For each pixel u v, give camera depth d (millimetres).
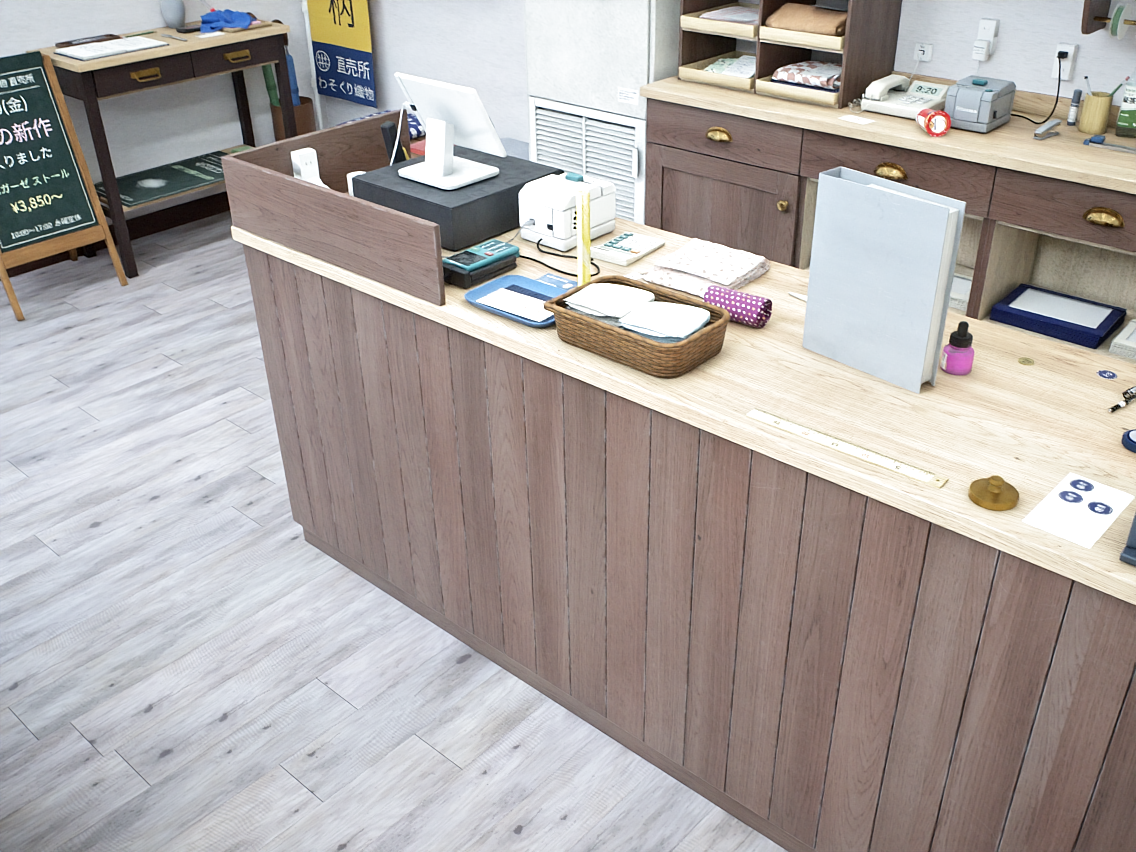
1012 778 1586
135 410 3558
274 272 2425
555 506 2070
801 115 3187
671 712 2083
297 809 2154
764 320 1929
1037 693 1497
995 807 1630
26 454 3330
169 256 4736
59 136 4195
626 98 3708
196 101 4939
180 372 3786
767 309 1941
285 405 2641
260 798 2179
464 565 2377
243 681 2467
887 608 1618
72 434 3430
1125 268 3145
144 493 3135
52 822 2132
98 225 4342
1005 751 1575
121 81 4206
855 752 1786
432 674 2479
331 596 2723
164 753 2284
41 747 2302
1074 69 3059
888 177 3061
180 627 2629
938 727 1643
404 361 2218
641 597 2004
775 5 3330
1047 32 3068
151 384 3713
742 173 3420
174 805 2166
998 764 1593
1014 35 3131
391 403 2315
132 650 2561
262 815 2142
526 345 1913
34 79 4102
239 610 2681
